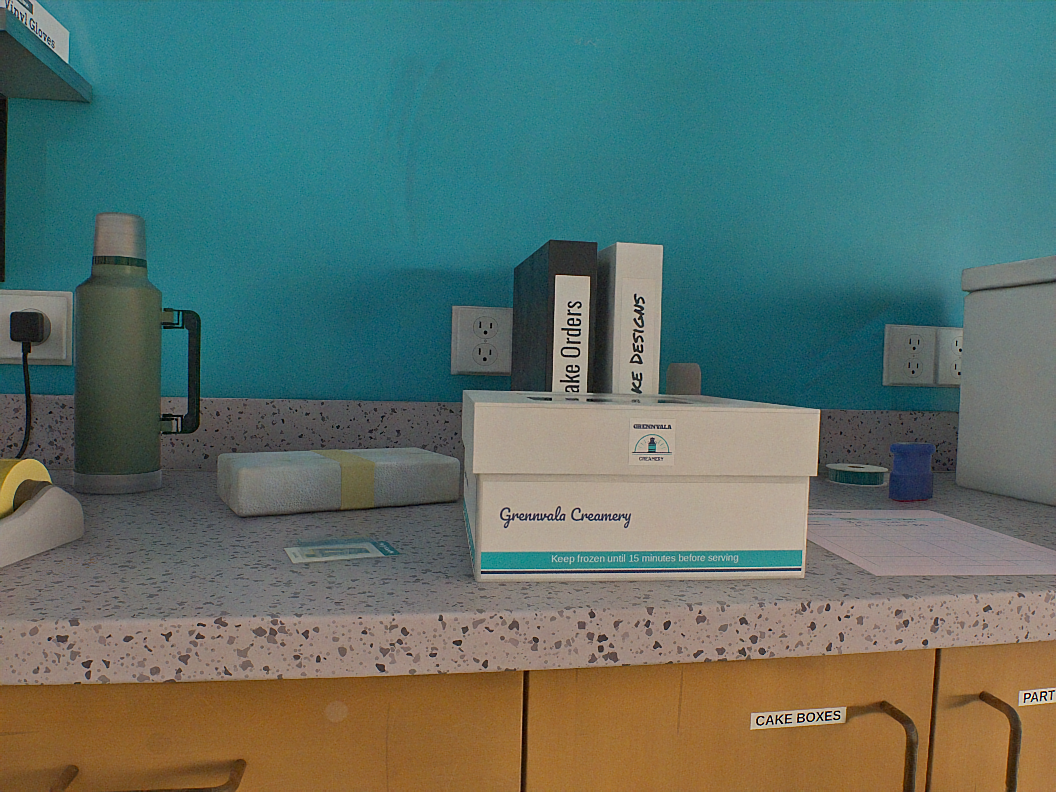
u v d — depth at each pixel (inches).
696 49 45.65
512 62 43.76
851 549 26.47
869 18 47.56
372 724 19.46
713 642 19.98
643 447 21.74
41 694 18.01
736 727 21.25
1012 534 29.71
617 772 20.69
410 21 42.66
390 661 18.52
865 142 47.87
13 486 22.53
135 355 33.44
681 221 45.96
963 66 48.89
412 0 42.62
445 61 43.10
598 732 20.54
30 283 39.81
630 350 33.70
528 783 20.26
